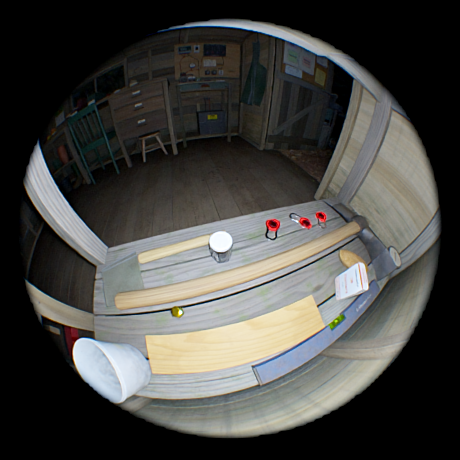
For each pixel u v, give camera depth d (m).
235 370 0.195
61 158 0.684
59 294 0.353
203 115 1.238
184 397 0.139
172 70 0.845
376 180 0.428
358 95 0.265
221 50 0.714
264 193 0.883
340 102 3.297
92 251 0.285
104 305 0.252
